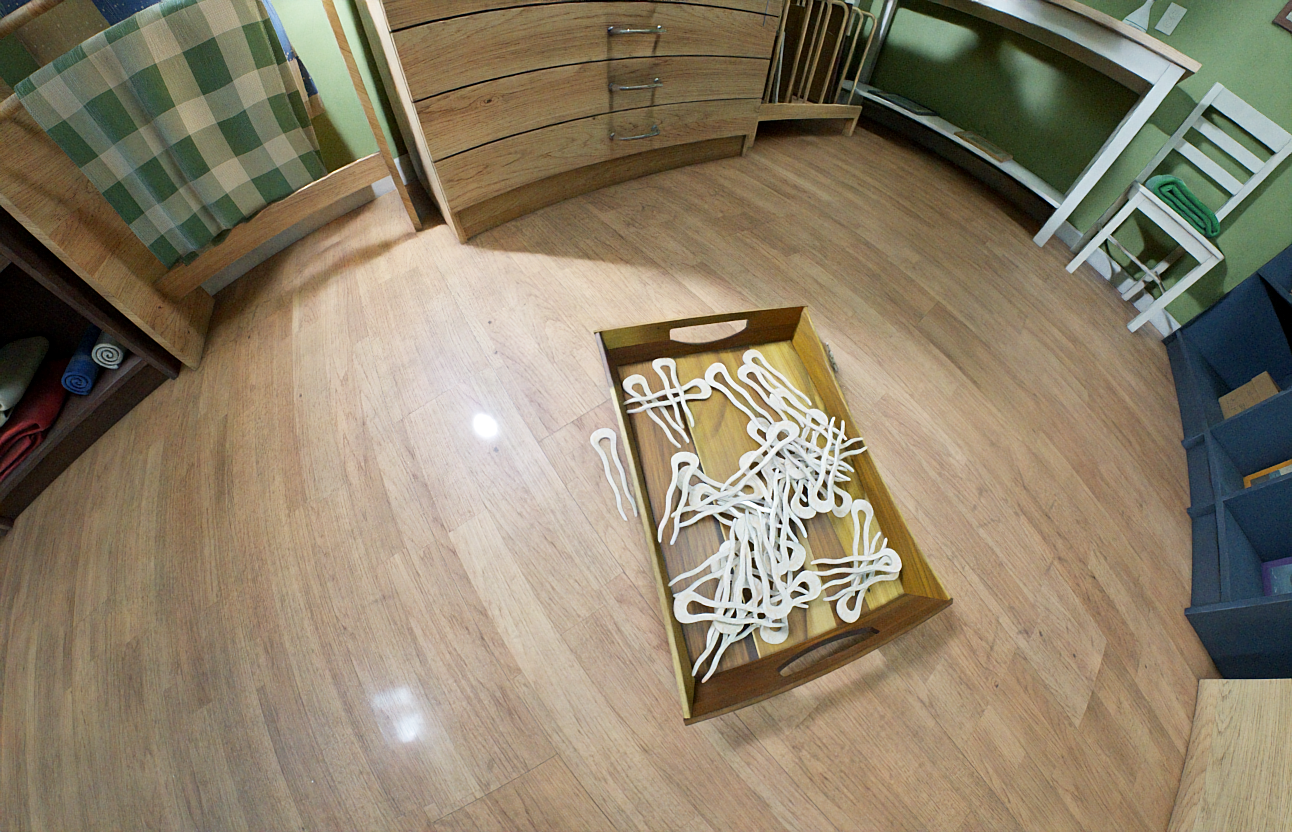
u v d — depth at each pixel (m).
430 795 0.263
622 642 0.373
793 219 0.823
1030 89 0.901
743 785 0.290
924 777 0.273
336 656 0.328
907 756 0.290
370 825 0.230
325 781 0.246
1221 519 0.324
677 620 0.368
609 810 0.275
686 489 0.432
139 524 0.356
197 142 0.318
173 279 0.473
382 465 0.464
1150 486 0.469
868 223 0.861
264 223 0.572
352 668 0.324
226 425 0.478
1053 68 0.764
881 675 0.346
